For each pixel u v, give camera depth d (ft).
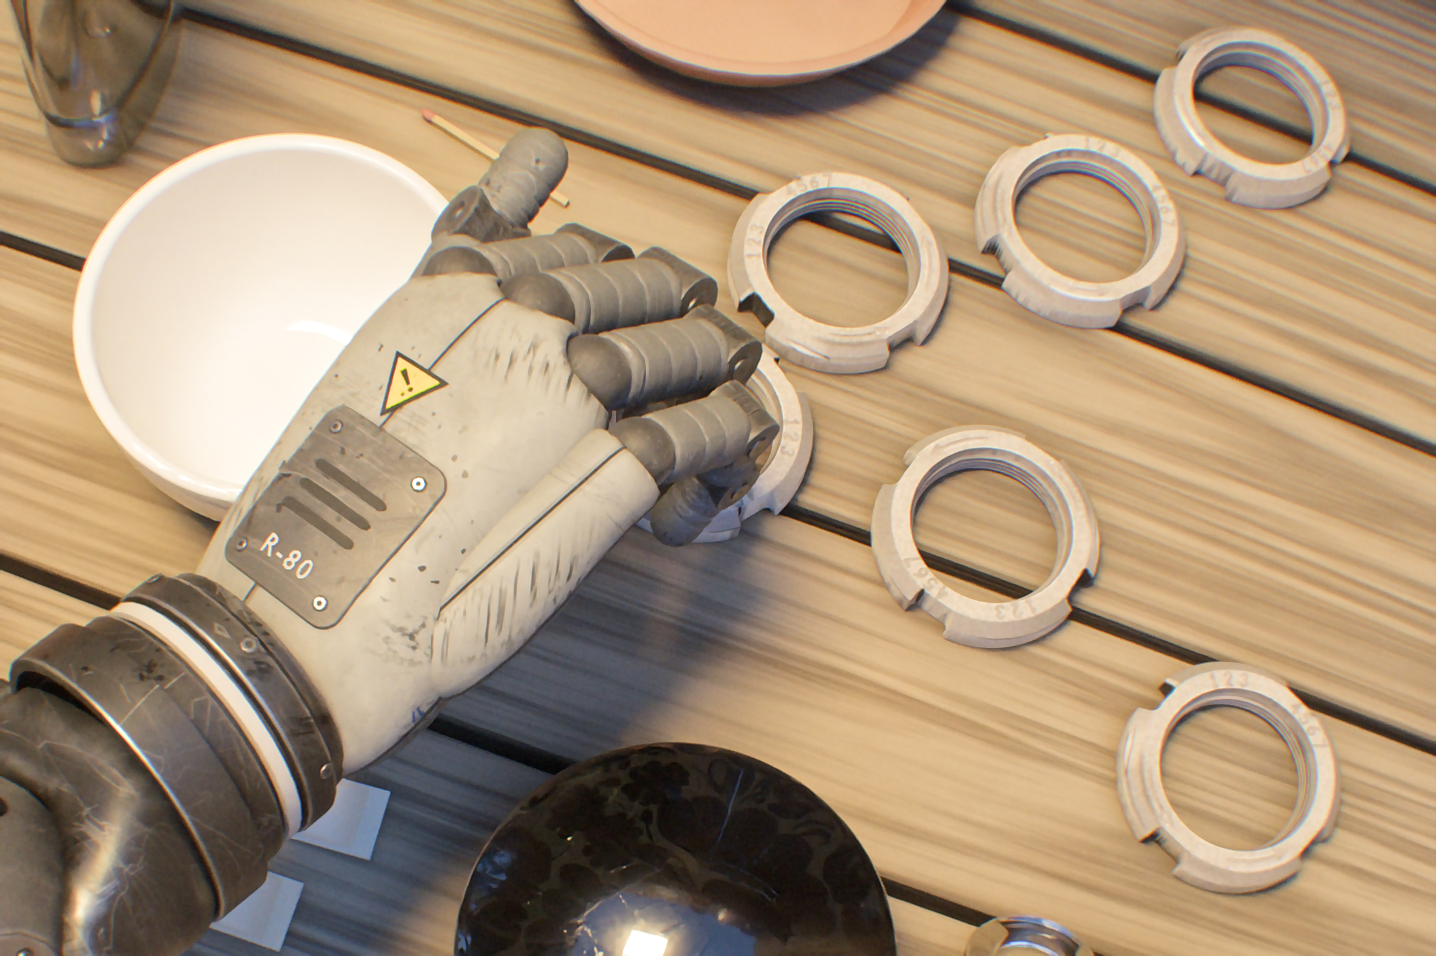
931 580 1.787
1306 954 1.745
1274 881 1.737
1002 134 1.972
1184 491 1.869
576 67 1.965
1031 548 1.842
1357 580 1.853
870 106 1.972
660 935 1.507
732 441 1.479
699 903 1.517
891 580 1.800
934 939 1.731
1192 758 1.792
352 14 1.971
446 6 1.979
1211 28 1.998
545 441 1.405
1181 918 1.748
